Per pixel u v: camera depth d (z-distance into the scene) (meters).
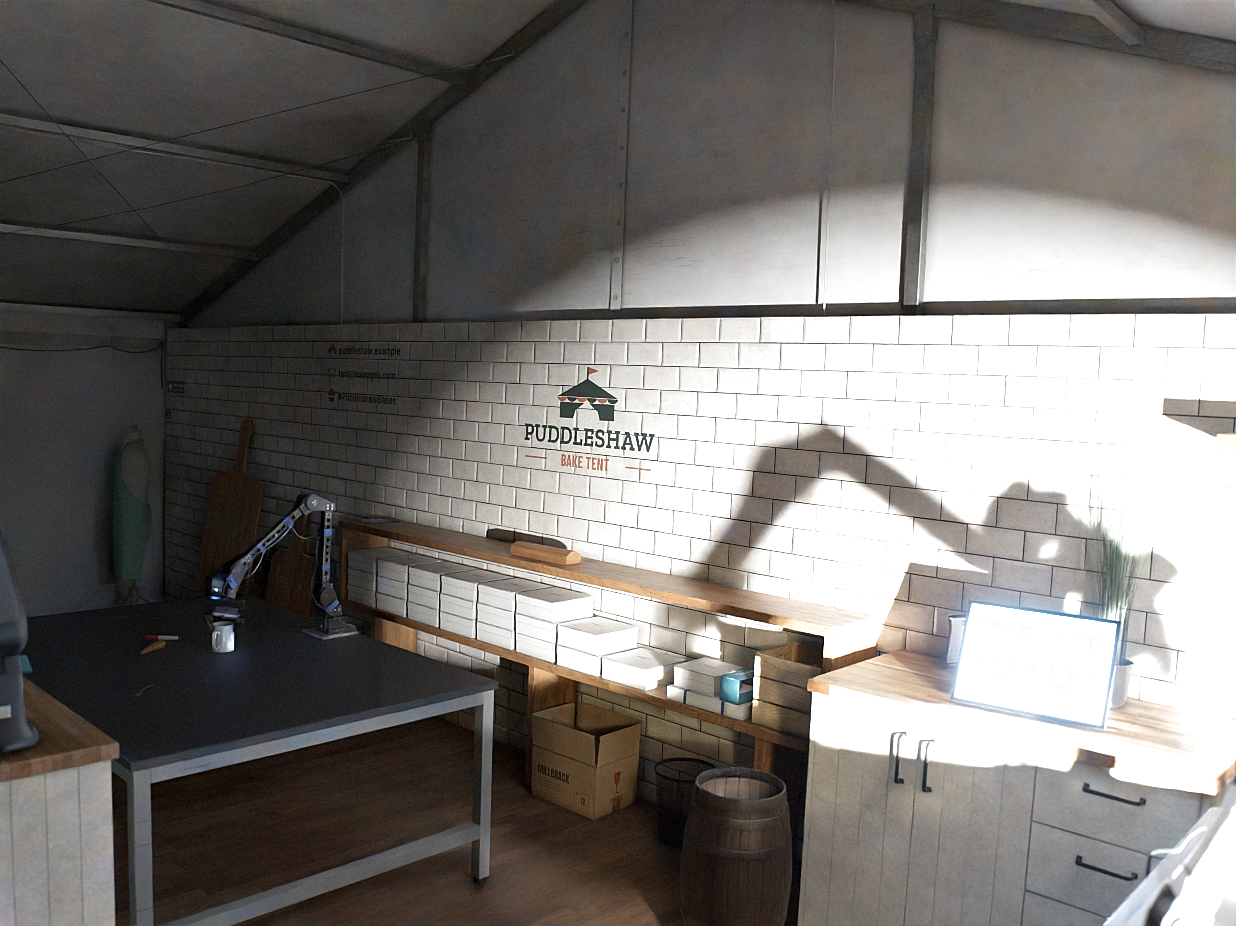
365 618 6.071
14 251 6.366
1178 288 3.229
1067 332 3.308
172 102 5.176
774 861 3.192
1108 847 2.689
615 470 4.675
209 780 4.608
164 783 4.544
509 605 4.776
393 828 4.217
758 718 3.844
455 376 5.434
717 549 4.297
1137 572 3.178
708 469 4.318
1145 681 3.169
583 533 4.825
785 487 4.061
